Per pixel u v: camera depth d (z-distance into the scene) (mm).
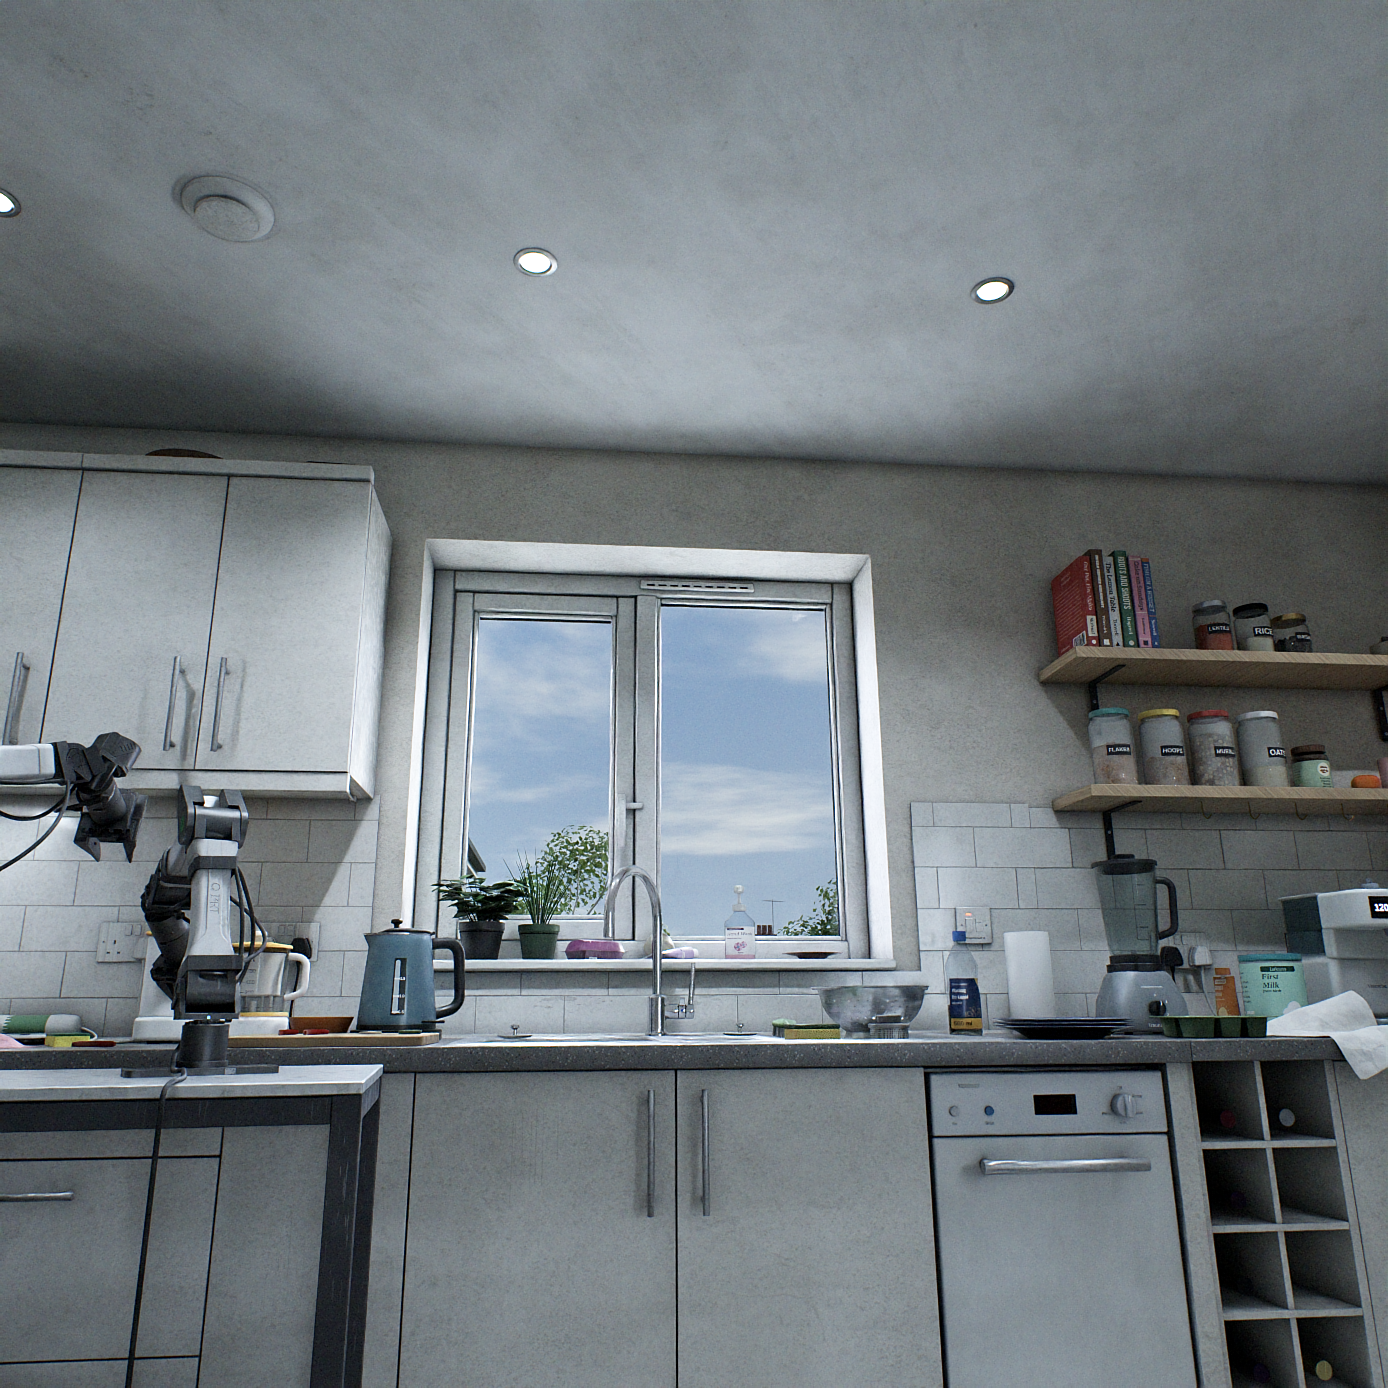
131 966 2433
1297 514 3079
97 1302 1742
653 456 2921
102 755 1863
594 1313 1810
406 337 2420
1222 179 1971
